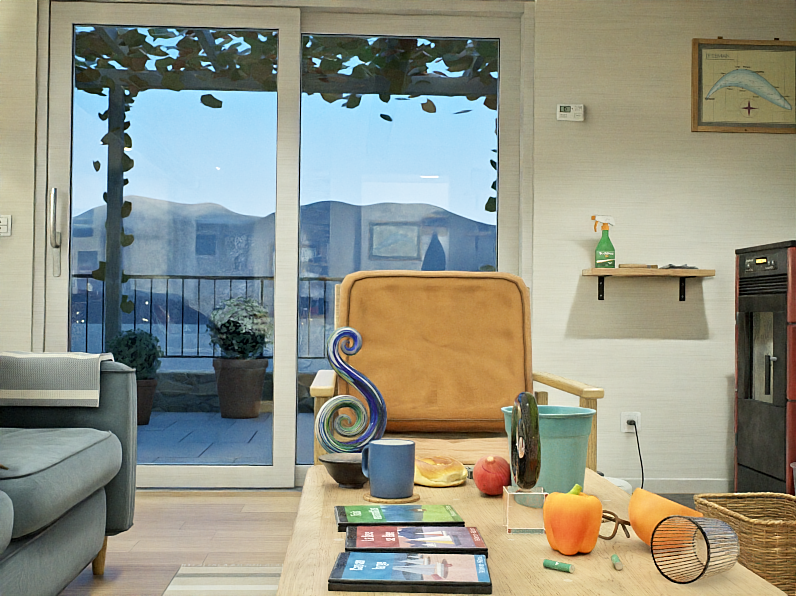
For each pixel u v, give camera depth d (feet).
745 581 4.052
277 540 10.899
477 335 9.653
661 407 14.188
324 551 4.481
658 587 3.946
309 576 4.052
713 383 14.231
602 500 5.805
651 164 14.231
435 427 9.469
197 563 9.860
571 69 14.191
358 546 4.381
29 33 13.809
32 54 13.807
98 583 9.095
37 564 6.702
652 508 4.476
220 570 9.525
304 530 4.911
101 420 9.272
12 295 13.746
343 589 3.837
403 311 9.675
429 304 9.722
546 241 14.137
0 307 13.735
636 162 14.220
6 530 5.874
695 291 14.237
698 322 14.233
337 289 10.033
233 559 10.037
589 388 7.758
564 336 14.131
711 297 14.248
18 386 9.135
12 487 6.428
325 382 8.046
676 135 14.256
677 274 13.660
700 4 14.301
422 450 8.547
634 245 14.201
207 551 10.360
